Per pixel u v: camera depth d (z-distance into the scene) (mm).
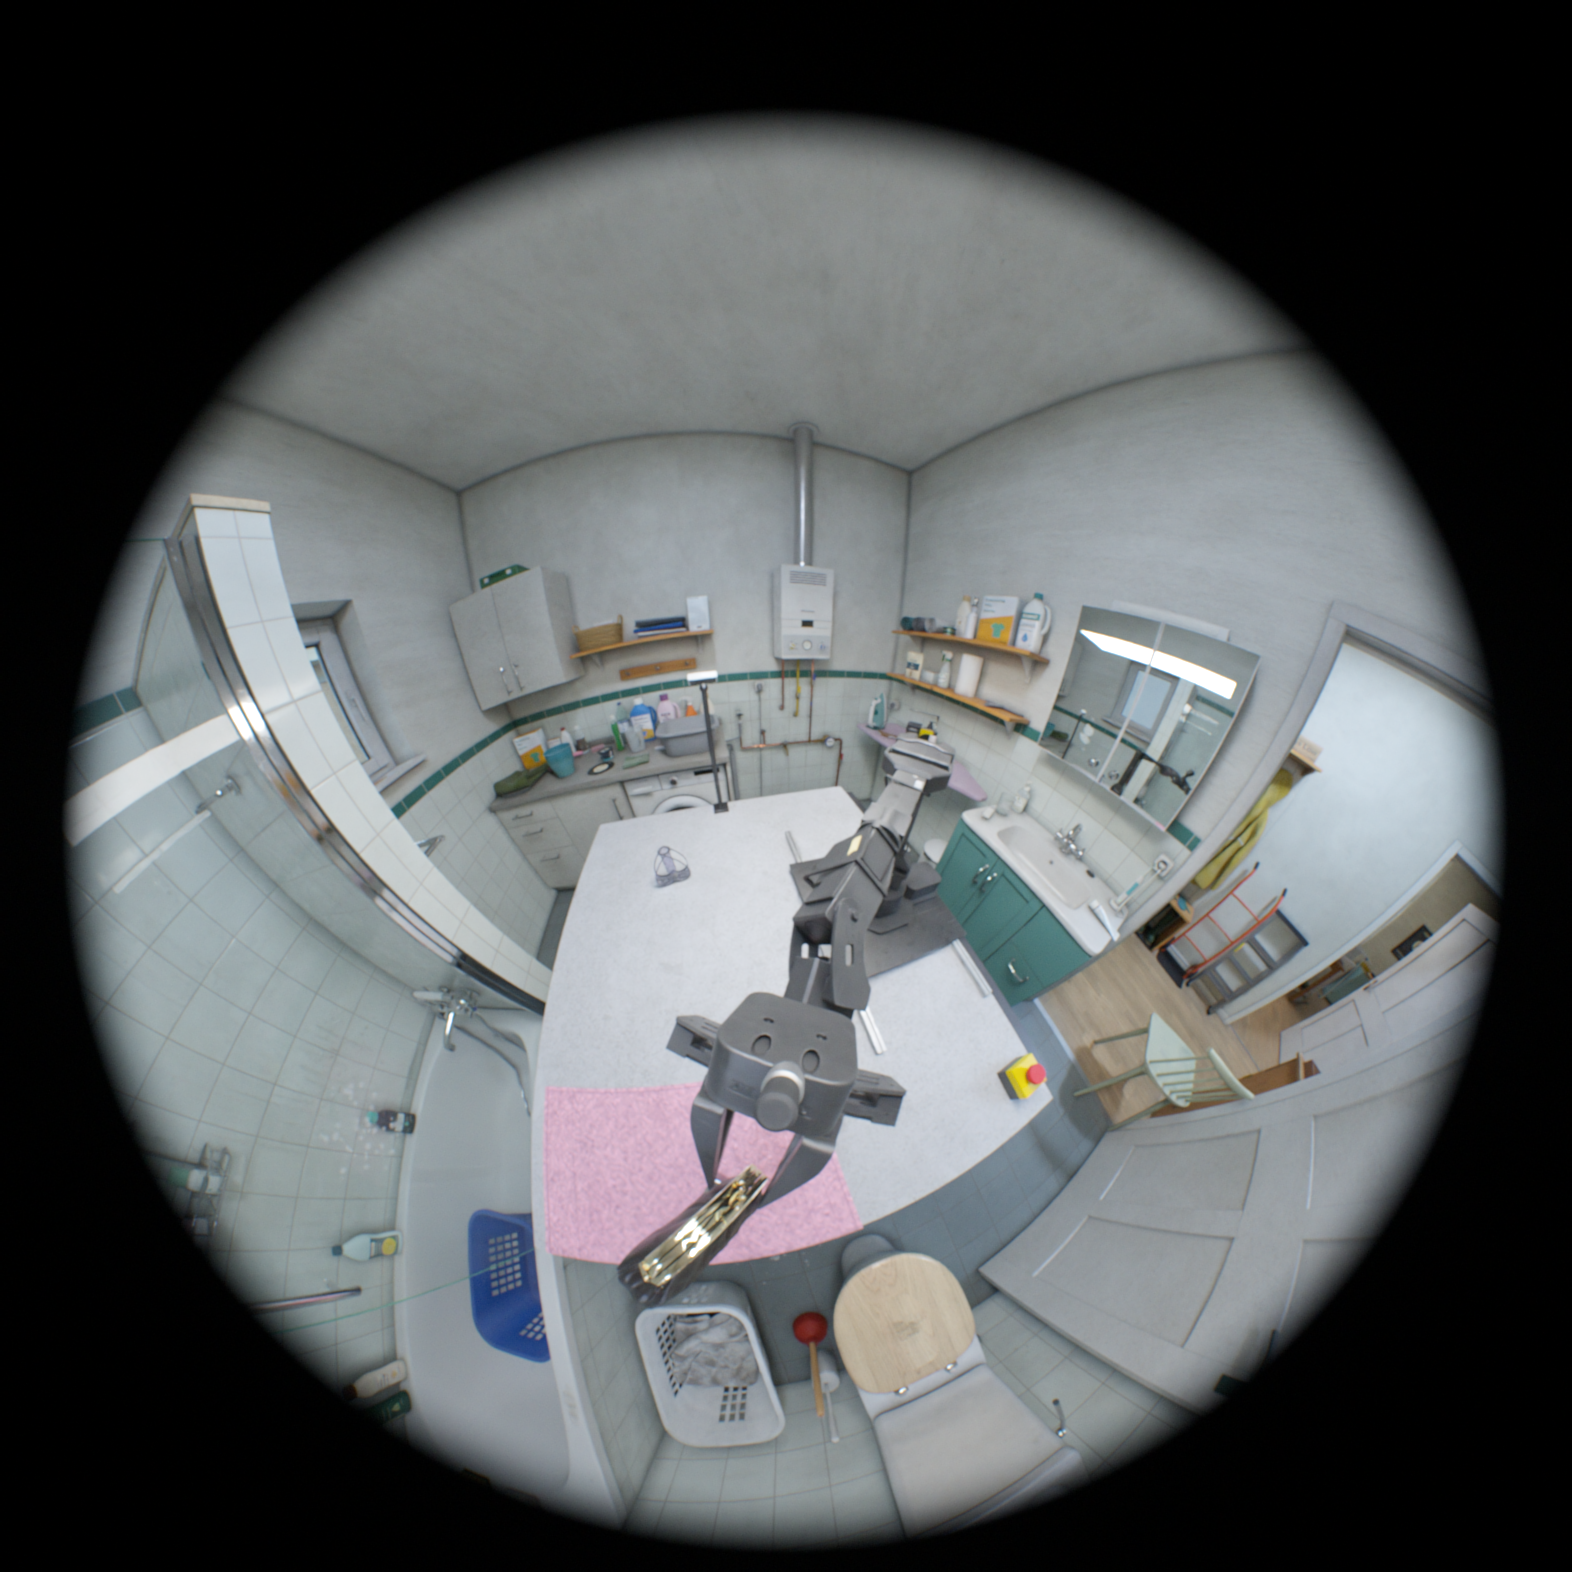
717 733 1693
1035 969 730
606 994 489
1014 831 1030
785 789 2381
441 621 573
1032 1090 264
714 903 710
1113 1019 808
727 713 1826
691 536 1026
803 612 1326
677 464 698
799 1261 305
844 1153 275
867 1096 125
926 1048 411
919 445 601
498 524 541
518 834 1290
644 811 1526
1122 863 628
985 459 470
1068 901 783
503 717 1220
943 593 1185
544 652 971
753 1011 88
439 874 358
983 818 1046
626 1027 439
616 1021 445
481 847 1011
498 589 660
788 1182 83
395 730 481
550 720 1433
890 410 401
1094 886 699
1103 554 346
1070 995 1025
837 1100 55
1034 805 1042
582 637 1069
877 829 237
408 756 570
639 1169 227
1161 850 467
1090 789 744
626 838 915
